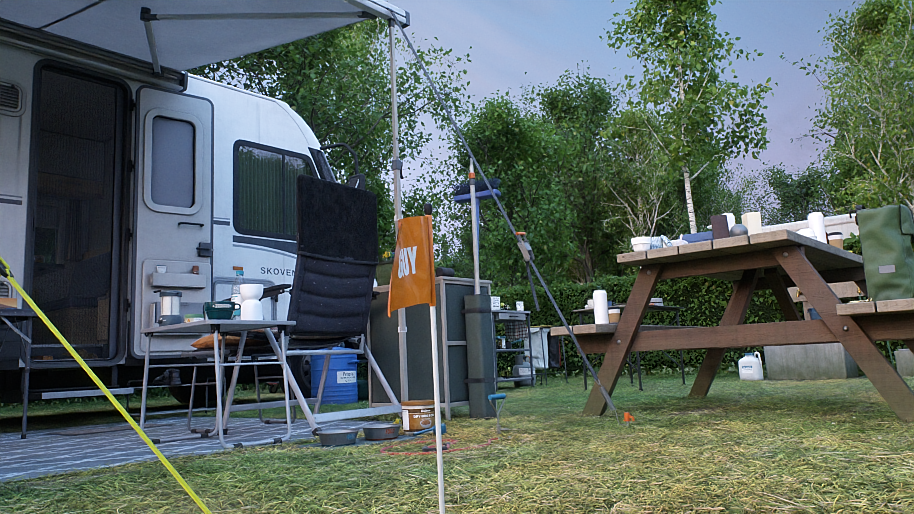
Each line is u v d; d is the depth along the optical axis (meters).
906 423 2.468
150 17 3.955
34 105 4.637
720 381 6.654
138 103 5.087
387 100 21.100
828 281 3.772
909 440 1.926
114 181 5.007
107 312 5.158
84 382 5.219
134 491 1.798
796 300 7.086
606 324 3.245
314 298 3.341
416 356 3.696
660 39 8.667
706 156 9.052
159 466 2.178
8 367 4.327
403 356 3.422
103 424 4.678
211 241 5.286
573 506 1.386
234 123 5.764
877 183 17.463
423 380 3.649
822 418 2.879
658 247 3.141
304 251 3.255
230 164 5.683
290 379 3.141
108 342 4.851
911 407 2.499
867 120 17.531
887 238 2.636
